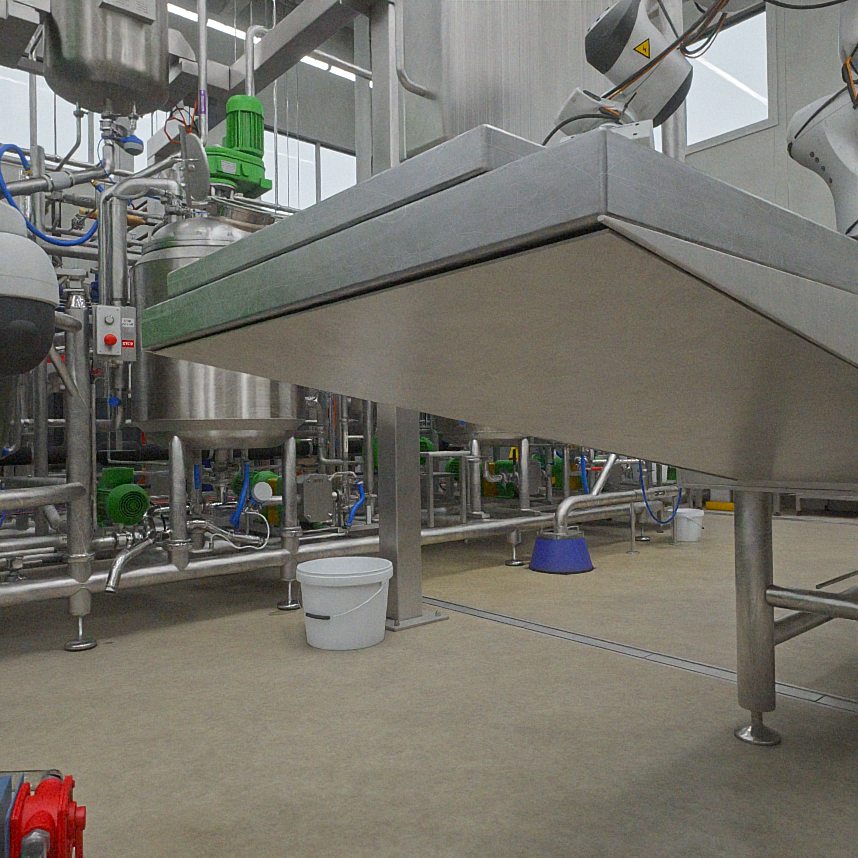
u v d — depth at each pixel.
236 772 1.519
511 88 1.290
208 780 1.485
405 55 1.266
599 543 4.583
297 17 2.980
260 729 1.741
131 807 1.381
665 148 1.540
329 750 1.618
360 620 2.383
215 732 1.728
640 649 2.338
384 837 1.264
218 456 2.925
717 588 3.218
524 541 4.720
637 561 3.923
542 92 1.346
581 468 4.235
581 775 1.481
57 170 3.425
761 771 1.486
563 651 2.325
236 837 1.271
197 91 3.454
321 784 1.460
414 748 1.621
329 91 9.833
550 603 2.985
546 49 1.356
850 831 1.259
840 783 1.430
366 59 7.421
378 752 1.604
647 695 1.925
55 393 7.403
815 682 2.003
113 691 2.021
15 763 1.578
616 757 1.560
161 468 4.206
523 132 1.309
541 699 1.908
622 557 4.056
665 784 1.437
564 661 2.223
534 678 2.073
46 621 2.820
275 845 1.244
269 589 3.350
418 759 1.566
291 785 1.458
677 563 3.844
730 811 1.332
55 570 3.933
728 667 2.142
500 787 1.436
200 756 1.598
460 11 1.210
